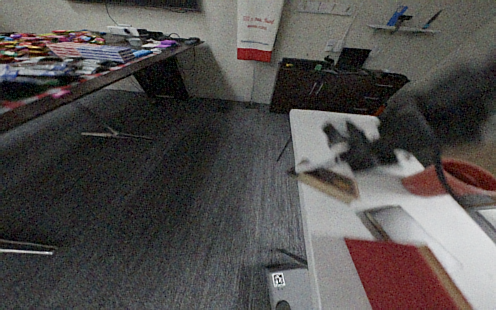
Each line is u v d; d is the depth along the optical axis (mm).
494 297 352
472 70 109
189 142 1636
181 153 1511
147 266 857
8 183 1169
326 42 1587
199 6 1421
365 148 199
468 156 1191
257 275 858
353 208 493
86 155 1418
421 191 518
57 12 1571
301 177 399
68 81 685
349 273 368
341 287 348
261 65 1873
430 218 484
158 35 1620
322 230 437
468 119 138
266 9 1287
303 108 2030
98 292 771
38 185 1172
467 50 1429
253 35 1471
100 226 991
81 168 1309
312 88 1741
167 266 863
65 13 1572
